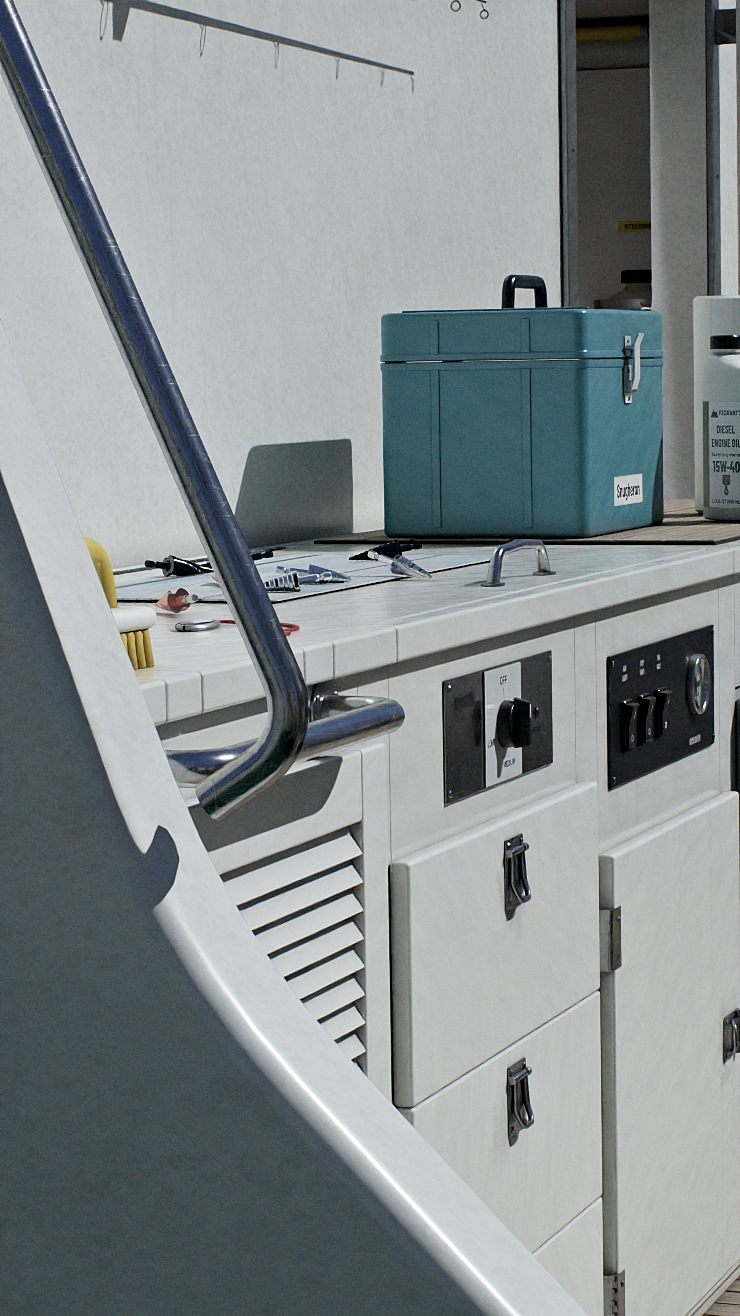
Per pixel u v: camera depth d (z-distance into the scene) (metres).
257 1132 1.844
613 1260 3.240
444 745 2.788
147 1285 1.876
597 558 3.495
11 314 3.243
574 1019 3.089
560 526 3.786
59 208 1.882
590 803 3.128
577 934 3.094
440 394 3.823
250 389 3.814
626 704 3.277
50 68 3.316
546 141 4.855
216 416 3.723
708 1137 3.558
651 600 3.387
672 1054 3.416
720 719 3.656
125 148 3.486
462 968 2.784
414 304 4.331
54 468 1.938
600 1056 3.171
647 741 3.351
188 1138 1.859
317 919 2.482
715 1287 3.671
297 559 3.503
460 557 3.488
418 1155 1.875
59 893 1.874
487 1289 1.817
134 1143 1.872
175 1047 1.857
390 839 2.673
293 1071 1.850
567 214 4.923
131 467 3.511
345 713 2.393
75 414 3.381
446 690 2.786
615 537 3.798
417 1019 2.680
